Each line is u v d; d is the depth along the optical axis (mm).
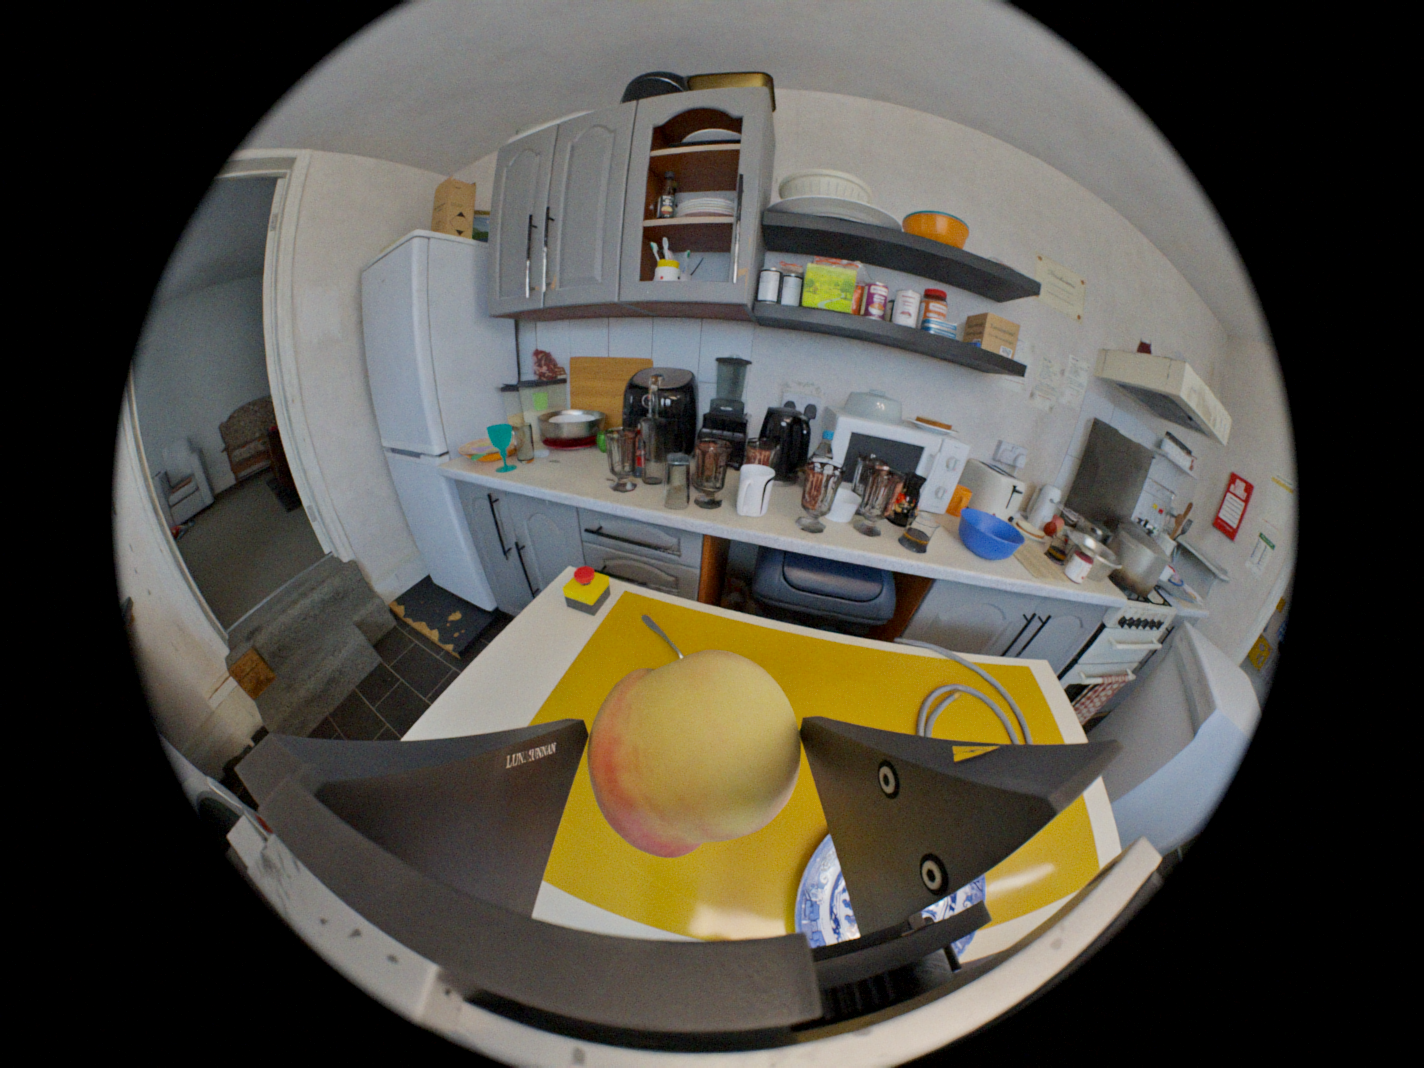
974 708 393
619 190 644
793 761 82
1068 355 695
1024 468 947
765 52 365
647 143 557
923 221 579
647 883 204
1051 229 496
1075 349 671
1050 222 482
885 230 604
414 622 1219
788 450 923
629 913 169
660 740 78
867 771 51
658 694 91
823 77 436
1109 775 362
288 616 655
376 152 406
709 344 1087
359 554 1100
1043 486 871
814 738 83
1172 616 400
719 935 153
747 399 1154
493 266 820
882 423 830
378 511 1197
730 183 746
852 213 588
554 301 845
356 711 747
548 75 409
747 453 812
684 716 83
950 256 580
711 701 86
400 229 812
